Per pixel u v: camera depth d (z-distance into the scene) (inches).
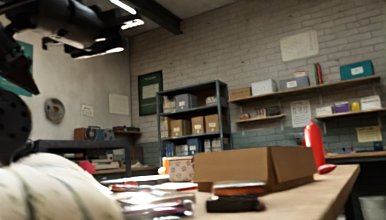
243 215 14.49
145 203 17.61
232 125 155.68
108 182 43.05
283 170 24.21
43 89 138.35
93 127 160.69
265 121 147.51
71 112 149.89
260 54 152.28
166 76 178.93
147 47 188.29
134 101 188.86
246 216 14.19
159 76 181.07
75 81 154.58
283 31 147.76
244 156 24.62
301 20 144.10
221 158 25.89
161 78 179.68
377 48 127.63
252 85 142.28
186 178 41.02
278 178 23.17
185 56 173.91
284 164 24.73
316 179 32.06
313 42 140.14
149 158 178.87
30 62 23.18
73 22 15.38
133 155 172.94
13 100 11.42
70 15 15.41
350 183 31.51
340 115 123.46
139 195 27.98
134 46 193.44
